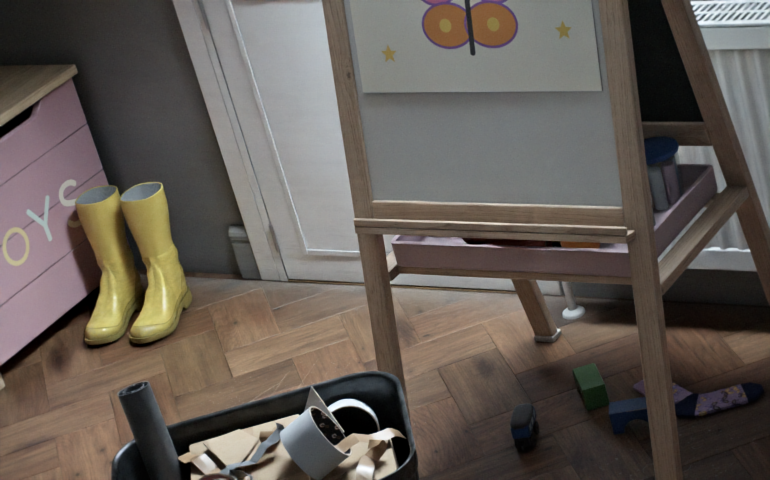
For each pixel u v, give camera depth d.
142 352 4.346
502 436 3.710
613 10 3.147
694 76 3.378
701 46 3.339
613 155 3.224
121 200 4.379
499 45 3.275
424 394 3.906
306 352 4.167
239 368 4.178
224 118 4.334
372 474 2.783
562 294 4.112
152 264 4.410
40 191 4.422
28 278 4.402
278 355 4.185
